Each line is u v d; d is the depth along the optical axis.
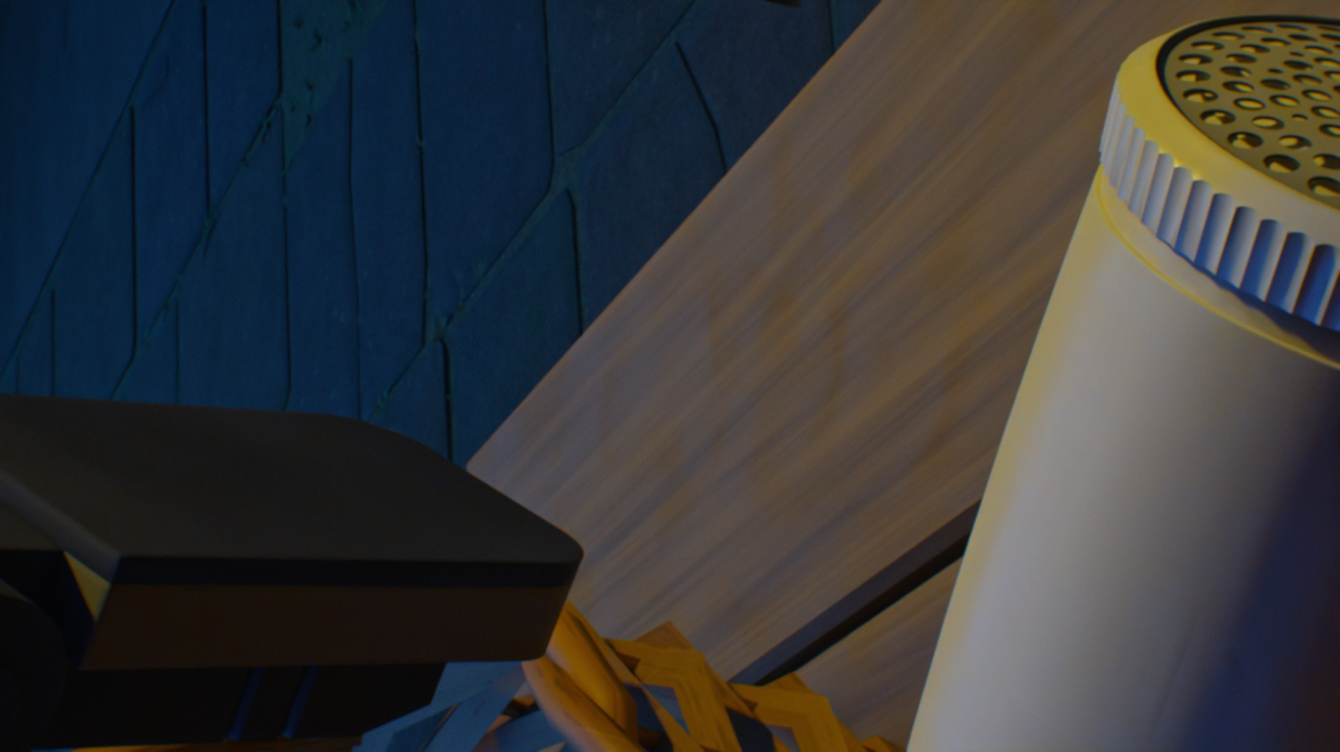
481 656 0.185
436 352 3.815
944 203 0.651
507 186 3.587
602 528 0.843
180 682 0.174
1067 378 0.270
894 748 0.609
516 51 3.584
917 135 0.666
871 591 0.678
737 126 2.906
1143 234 0.261
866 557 0.677
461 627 0.183
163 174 5.553
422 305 3.904
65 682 0.161
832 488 0.697
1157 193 0.257
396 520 0.183
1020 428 0.279
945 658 0.291
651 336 0.816
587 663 0.515
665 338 0.805
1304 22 0.286
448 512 0.188
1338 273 0.246
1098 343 0.265
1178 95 0.263
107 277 6.019
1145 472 0.262
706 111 2.994
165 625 0.166
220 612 0.168
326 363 4.342
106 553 0.162
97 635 0.163
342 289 4.282
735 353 0.758
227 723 0.178
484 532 0.187
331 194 4.373
